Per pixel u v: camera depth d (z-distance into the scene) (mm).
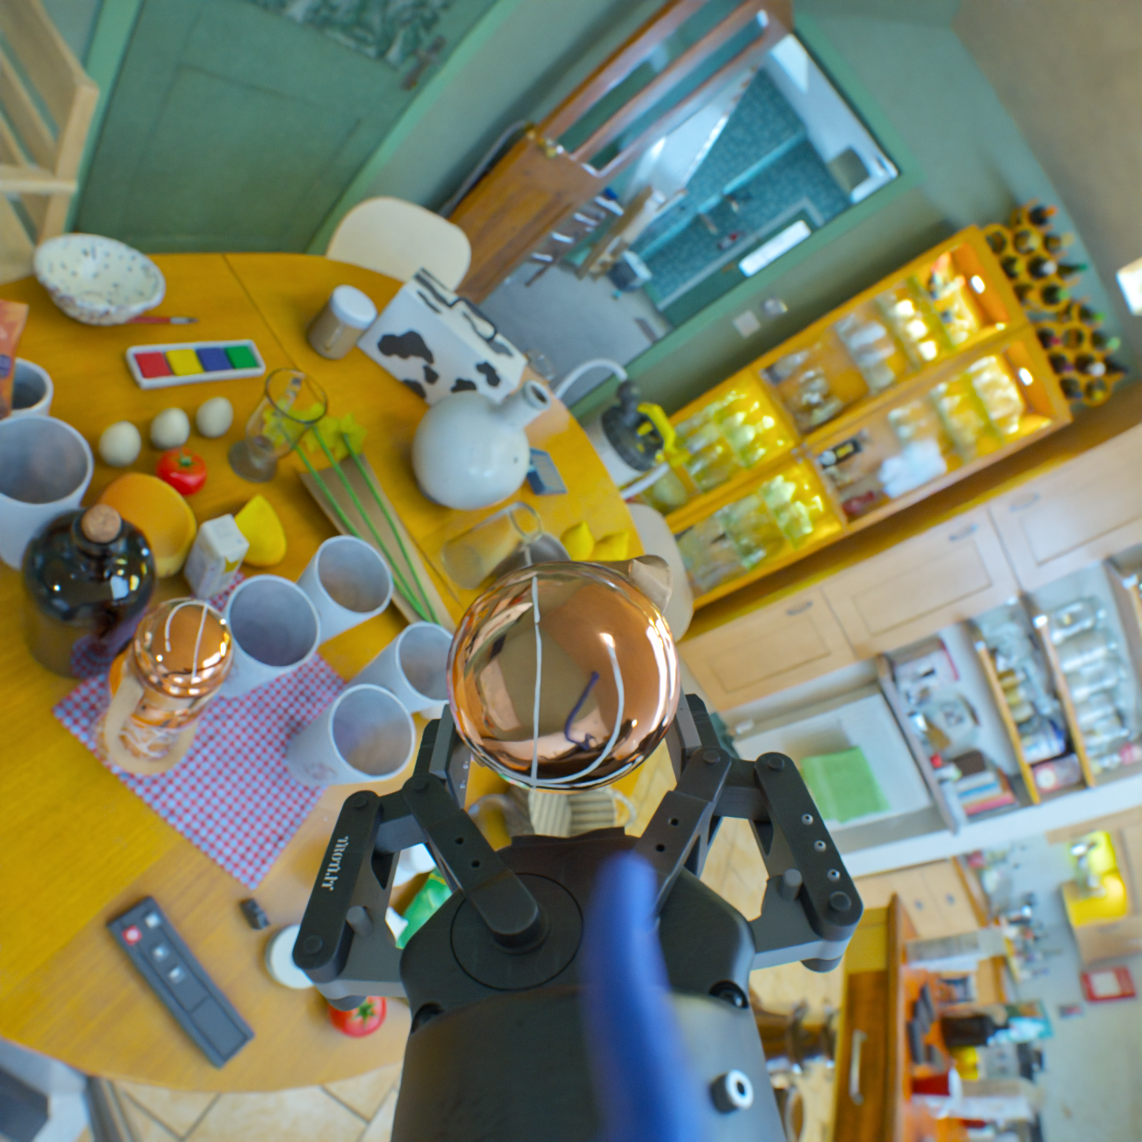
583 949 112
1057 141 1307
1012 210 1598
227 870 451
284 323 796
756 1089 73
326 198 1547
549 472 1201
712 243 5647
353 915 121
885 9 1412
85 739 406
